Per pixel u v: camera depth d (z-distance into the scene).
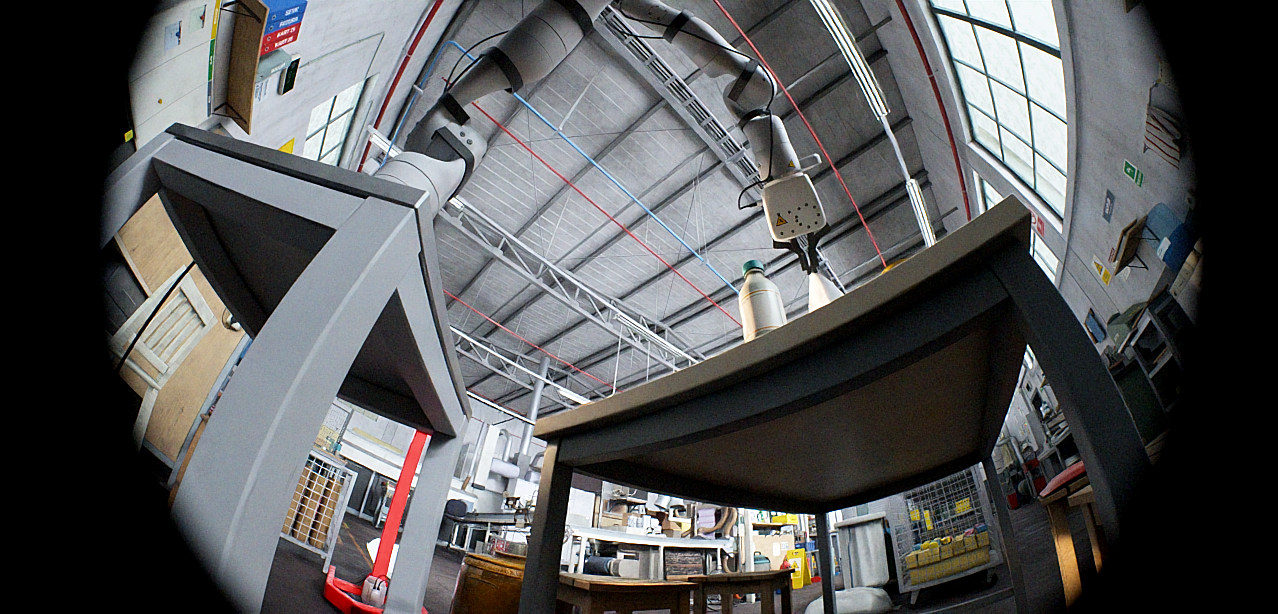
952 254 0.255
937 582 1.047
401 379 0.305
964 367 0.380
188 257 0.944
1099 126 1.168
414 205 0.158
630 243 7.618
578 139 5.776
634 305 9.310
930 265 0.268
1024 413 5.081
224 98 1.192
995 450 6.928
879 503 8.708
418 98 4.915
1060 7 0.993
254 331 0.240
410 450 1.327
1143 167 0.860
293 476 0.074
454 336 10.460
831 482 0.822
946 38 2.823
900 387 0.406
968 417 0.540
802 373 0.332
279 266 0.200
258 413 0.067
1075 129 1.411
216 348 0.956
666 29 0.553
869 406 0.444
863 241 7.591
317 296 0.106
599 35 4.537
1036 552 0.941
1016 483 5.447
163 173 0.102
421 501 0.262
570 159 6.047
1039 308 0.183
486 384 13.371
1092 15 0.777
